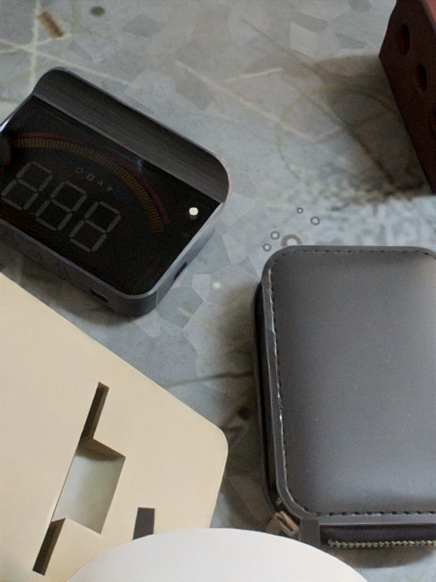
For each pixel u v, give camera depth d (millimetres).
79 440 285
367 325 368
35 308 277
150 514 247
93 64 450
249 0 476
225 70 455
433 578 355
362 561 356
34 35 454
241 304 400
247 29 468
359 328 367
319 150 439
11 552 255
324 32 471
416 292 377
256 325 383
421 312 373
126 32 460
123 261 384
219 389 382
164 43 459
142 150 407
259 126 442
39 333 275
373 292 375
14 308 272
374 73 462
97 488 280
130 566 209
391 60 452
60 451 270
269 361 361
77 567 265
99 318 391
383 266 381
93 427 281
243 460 369
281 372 358
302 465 341
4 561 253
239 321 396
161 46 458
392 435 349
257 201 423
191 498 293
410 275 380
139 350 386
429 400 356
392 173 437
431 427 352
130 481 281
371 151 441
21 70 444
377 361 362
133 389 291
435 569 357
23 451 263
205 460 300
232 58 459
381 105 454
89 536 269
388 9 482
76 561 266
